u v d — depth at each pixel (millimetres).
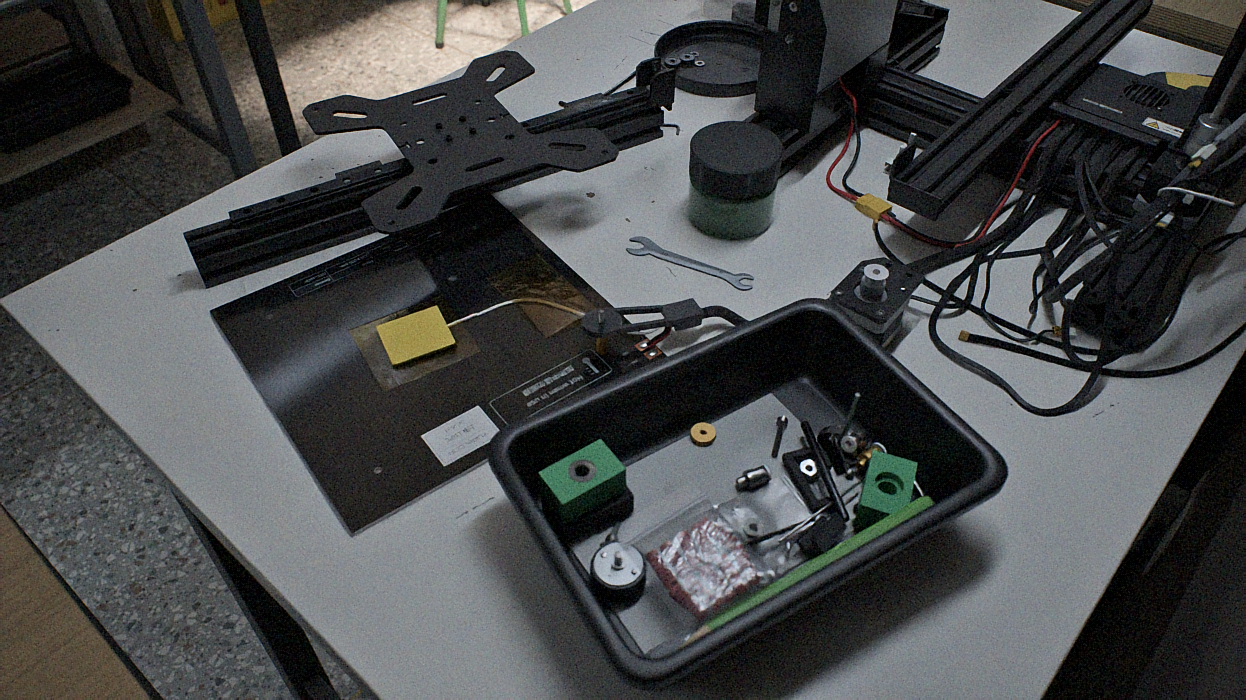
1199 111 651
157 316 665
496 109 742
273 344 641
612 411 548
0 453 1539
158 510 1459
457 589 511
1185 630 558
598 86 886
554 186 774
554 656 484
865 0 712
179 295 681
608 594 495
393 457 572
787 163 778
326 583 514
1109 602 1261
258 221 677
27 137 1856
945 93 801
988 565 520
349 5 2680
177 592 1358
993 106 750
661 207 753
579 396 536
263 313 663
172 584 1367
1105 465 569
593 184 775
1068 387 614
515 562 523
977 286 684
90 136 1898
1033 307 668
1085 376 621
